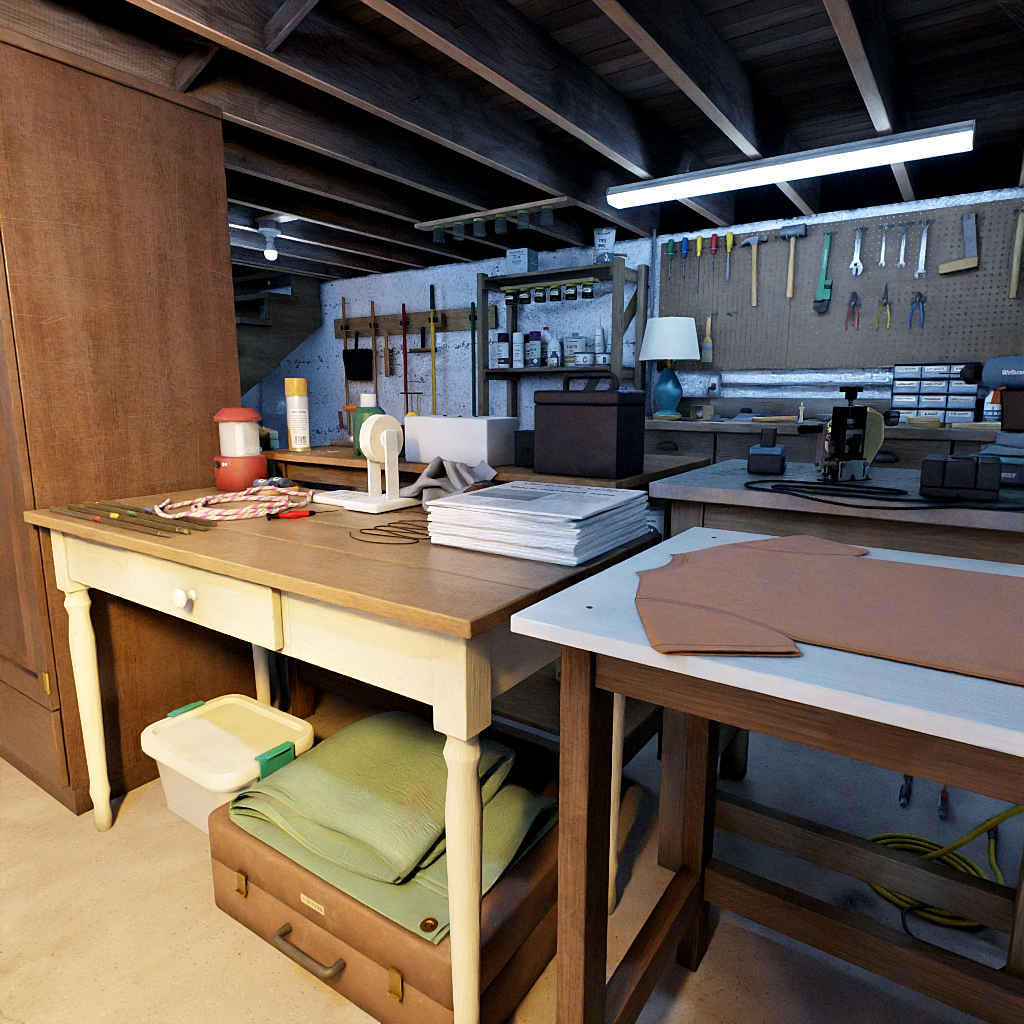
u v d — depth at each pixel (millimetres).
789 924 1113
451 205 3453
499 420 1579
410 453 1687
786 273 3214
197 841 1564
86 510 1432
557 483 1407
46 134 1463
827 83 2237
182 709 1732
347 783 1315
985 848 1539
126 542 1211
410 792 1259
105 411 1617
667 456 1837
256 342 4667
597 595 798
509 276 3706
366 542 1162
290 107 2170
